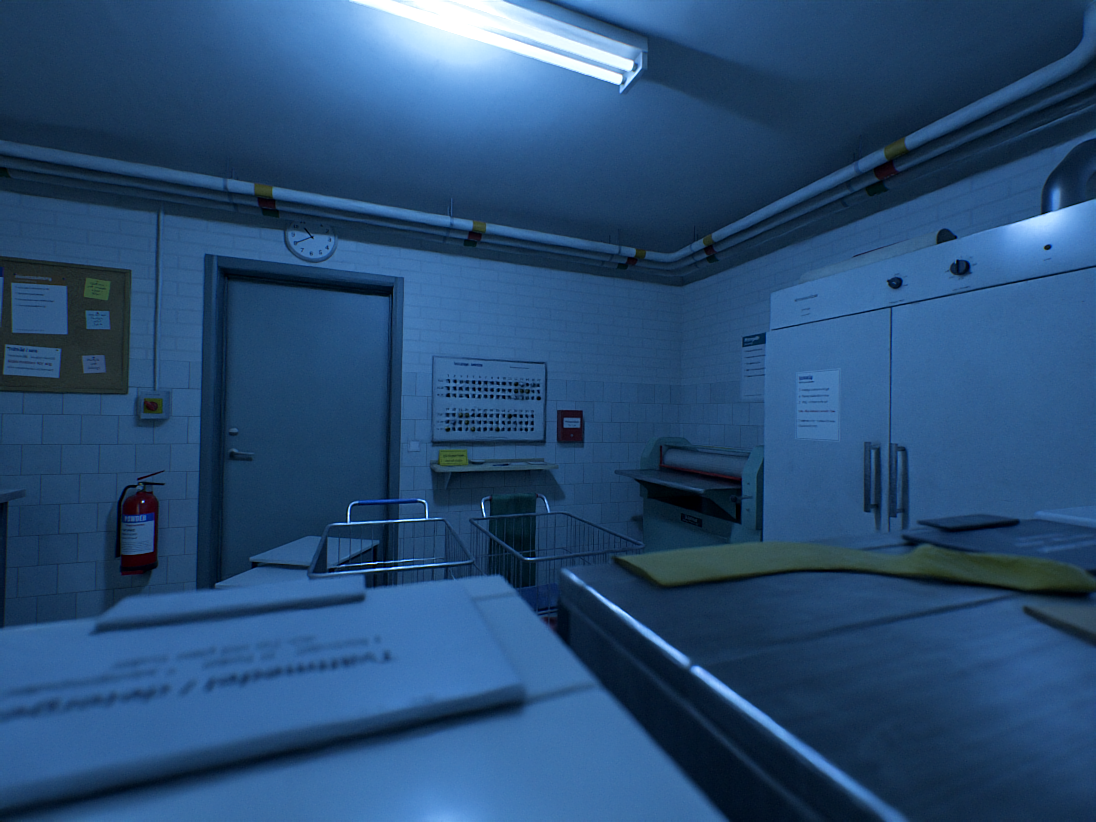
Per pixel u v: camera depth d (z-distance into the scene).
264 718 0.194
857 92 1.825
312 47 1.650
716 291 3.532
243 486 2.909
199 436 2.678
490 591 0.364
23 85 1.873
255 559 2.462
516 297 3.376
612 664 0.333
